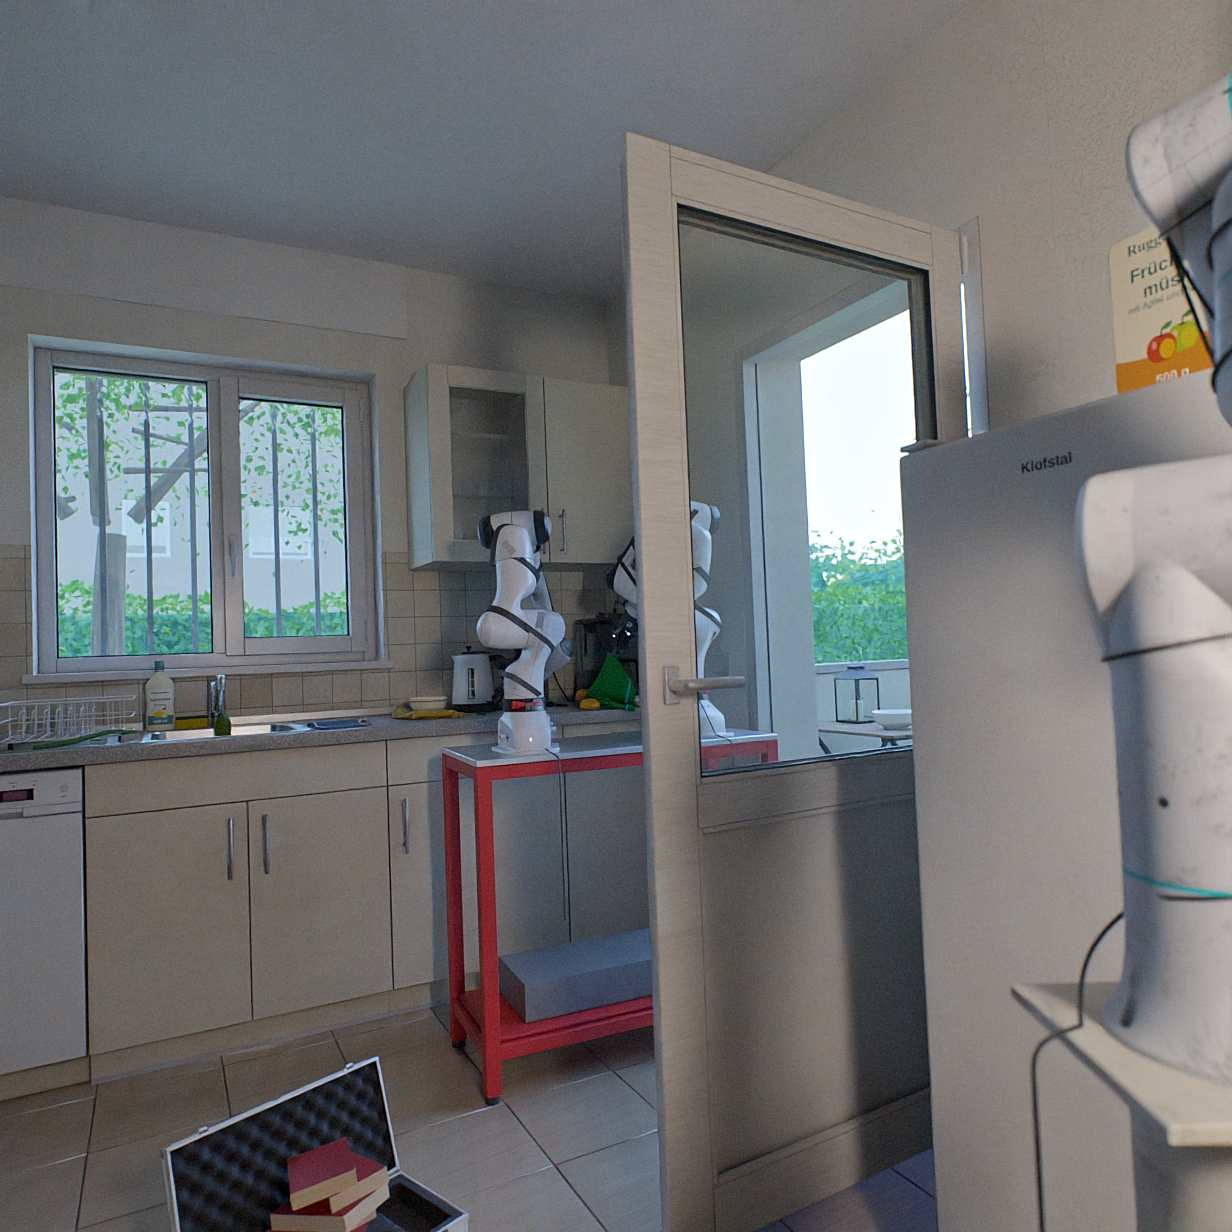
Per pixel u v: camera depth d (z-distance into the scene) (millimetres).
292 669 3055
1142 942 628
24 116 2349
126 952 2323
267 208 2873
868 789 1825
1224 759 583
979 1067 1319
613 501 3334
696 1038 1580
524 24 2077
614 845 3020
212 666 3077
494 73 2248
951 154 2123
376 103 2351
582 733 2984
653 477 1595
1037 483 1215
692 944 1586
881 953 1853
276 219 2946
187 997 2385
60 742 2294
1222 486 592
